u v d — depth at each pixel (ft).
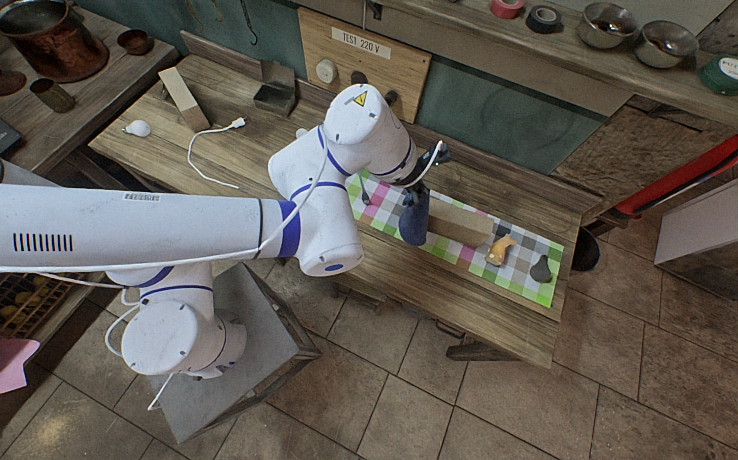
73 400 4.931
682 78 1.847
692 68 1.890
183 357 2.087
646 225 6.835
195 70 4.178
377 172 1.723
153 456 4.693
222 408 2.761
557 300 3.133
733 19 1.810
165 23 4.120
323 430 4.945
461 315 3.020
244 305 3.137
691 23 1.899
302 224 1.376
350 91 1.467
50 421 4.802
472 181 3.674
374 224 3.372
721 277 5.780
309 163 1.559
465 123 3.302
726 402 5.431
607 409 5.286
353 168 1.602
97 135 3.971
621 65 1.866
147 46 4.197
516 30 1.952
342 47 3.096
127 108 4.175
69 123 3.710
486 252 3.305
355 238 1.476
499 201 3.579
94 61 3.982
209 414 2.737
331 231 1.412
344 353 5.431
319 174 1.310
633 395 5.398
